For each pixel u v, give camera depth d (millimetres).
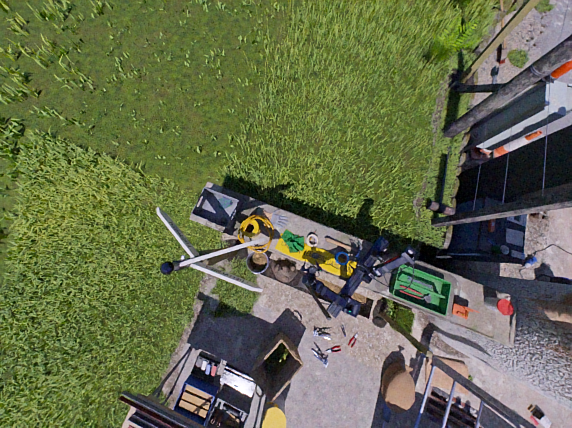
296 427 2016
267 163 2070
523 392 2064
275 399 1965
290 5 2461
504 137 1985
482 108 1753
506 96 1584
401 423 2013
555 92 1665
